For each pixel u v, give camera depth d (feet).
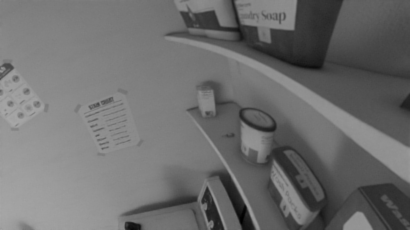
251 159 1.093
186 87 1.694
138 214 3.819
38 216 4.753
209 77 1.435
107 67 1.730
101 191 3.710
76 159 3.100
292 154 0.579
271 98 0.715
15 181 3.726
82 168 3.259
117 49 1.497
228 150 1.333
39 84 2.018
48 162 3.222
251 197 1.034
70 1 0.967
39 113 2.410
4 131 2.707
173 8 0.756
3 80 1.954
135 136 2.542
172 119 2.164
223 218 2.229
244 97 1.238
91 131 2.591
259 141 0.884
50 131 2.669
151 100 2.004
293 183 0.548
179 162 2.778
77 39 1.447
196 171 2.846
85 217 4.554
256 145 0.940
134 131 2.472
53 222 4.915
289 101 0.462
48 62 1.741
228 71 1.211
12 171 3.487
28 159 3.199
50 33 1.388
